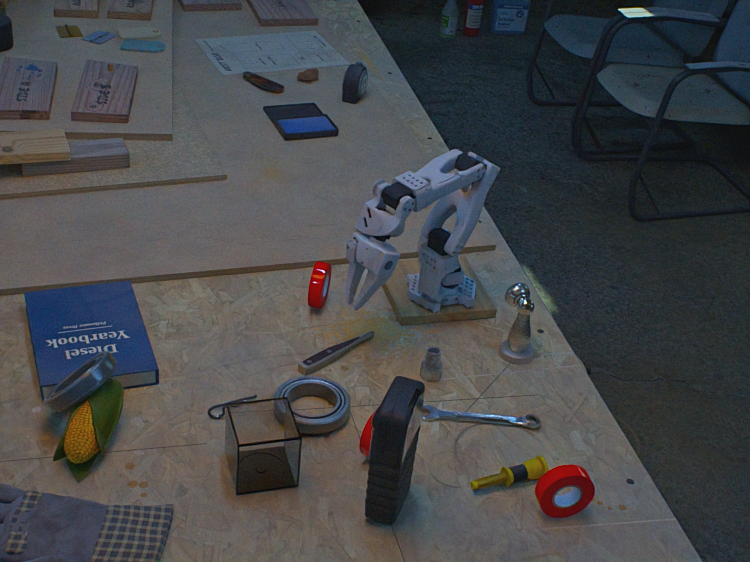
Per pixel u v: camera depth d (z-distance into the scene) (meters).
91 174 1.880
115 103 2.050
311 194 1.920
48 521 1.205
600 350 3.298
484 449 1.414
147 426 1.388
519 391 1.524
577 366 1.587
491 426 1.454
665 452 2.928
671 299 3.581
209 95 2.231
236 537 1.245
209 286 1.668
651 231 3.959
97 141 1.921
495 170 1.549
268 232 1.796
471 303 1.653
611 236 3.898
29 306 1.535
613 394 3.120
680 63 4.388
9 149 1.820
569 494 1.324
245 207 1.858
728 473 2.881
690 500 2.779
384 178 1.998
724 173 4.389
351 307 1.658
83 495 1.277
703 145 4.645
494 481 1.342
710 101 3.970
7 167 1.872
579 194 4.149
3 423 1.367
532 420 1.473
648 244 3.876
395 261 1.482
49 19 2.426
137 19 2.474
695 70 3.705
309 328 1.601
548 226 3.915
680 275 3.716
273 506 1.292
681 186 4.293
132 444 1.357
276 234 1.794
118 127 2.009
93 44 2.330
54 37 2.342
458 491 1.344
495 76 5.073
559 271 3.661
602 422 1.484
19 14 2.434
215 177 1.924
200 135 2.048
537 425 1.453
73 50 2.292
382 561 1.236
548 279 3.611
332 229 1.825
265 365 1.517
